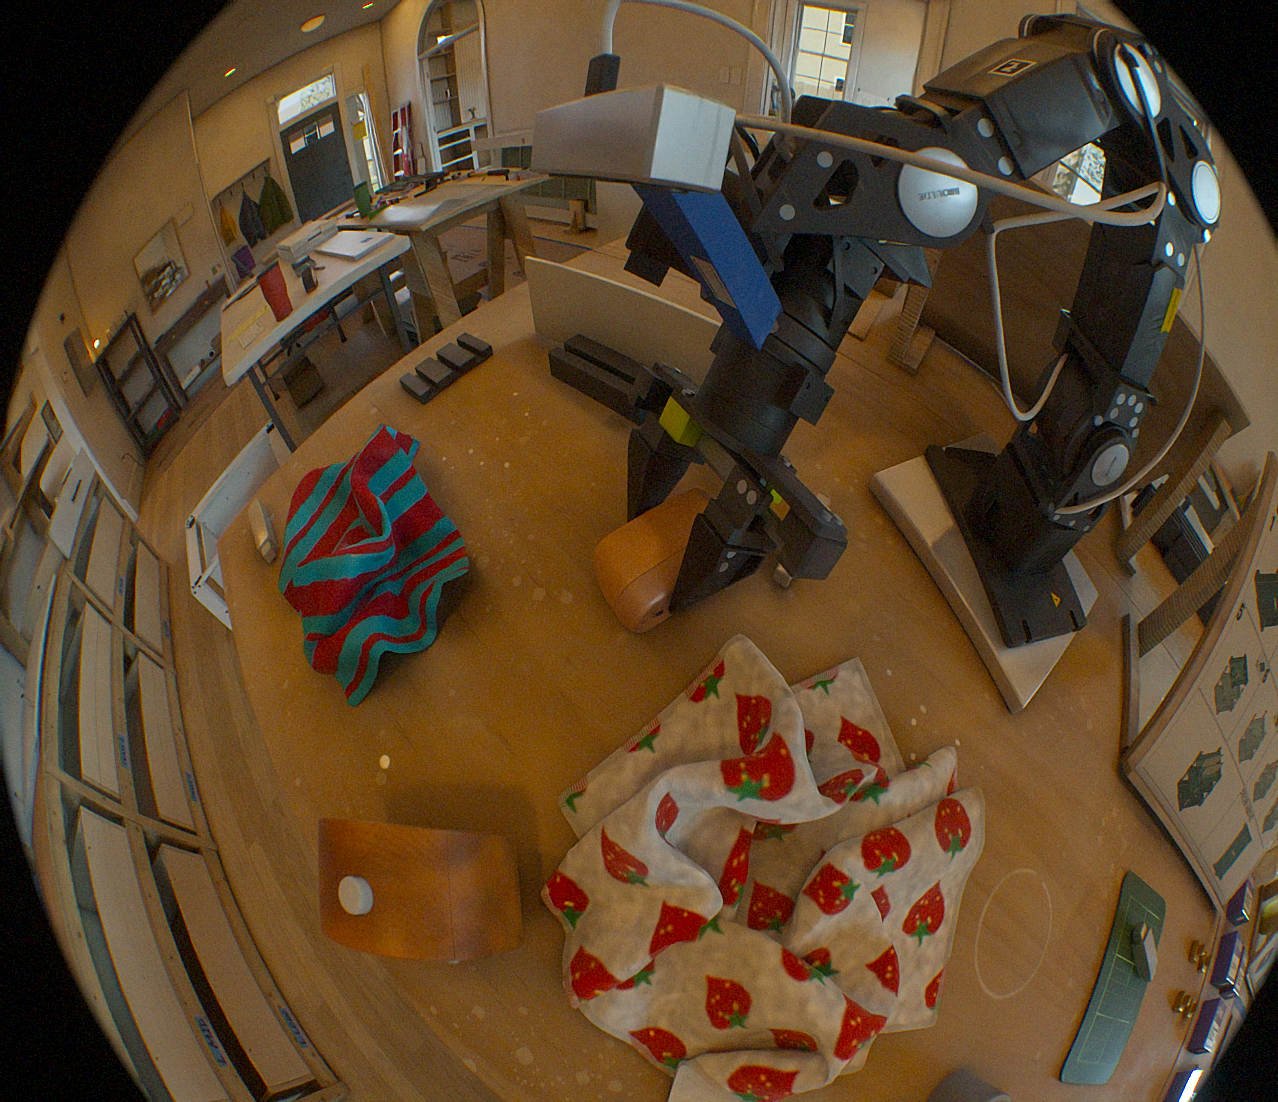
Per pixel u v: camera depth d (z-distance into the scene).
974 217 0.105
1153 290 0.082
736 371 0.193
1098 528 0.354
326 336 2.168
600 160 0.085
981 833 0.190
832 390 0.190
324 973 0.677
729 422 0.202
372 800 0.210
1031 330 0.346
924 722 0.248
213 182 1.373
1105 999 0.121
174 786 0.671
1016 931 0.176
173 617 1.112
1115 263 0.103
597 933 0.177
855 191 0.113
